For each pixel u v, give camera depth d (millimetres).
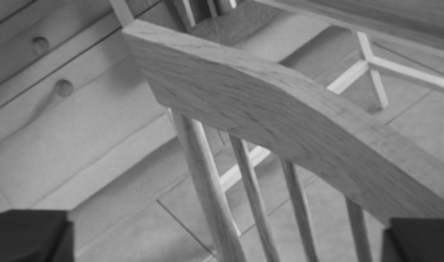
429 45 903
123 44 1867
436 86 1825
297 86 618
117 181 2049
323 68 2231
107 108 1908
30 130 1839
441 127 1927
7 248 112
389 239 126
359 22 978
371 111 2062
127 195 2075
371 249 665
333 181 642
